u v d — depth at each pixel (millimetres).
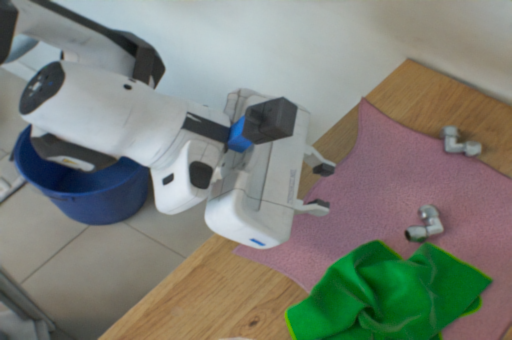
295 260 884
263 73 1354
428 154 969
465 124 997
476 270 872
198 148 726
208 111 751
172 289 863
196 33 1368
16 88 2101
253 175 776
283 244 896
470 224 913
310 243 897
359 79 1199
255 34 1260
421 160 964
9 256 1813
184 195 713
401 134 985
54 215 1878
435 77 1041
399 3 993
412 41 1045
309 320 831
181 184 718
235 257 887
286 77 1321
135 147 723
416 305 827
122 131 703
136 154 733
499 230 909
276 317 846
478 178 949
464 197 934
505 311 850
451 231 908
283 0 1134
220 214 747
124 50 792
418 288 826
